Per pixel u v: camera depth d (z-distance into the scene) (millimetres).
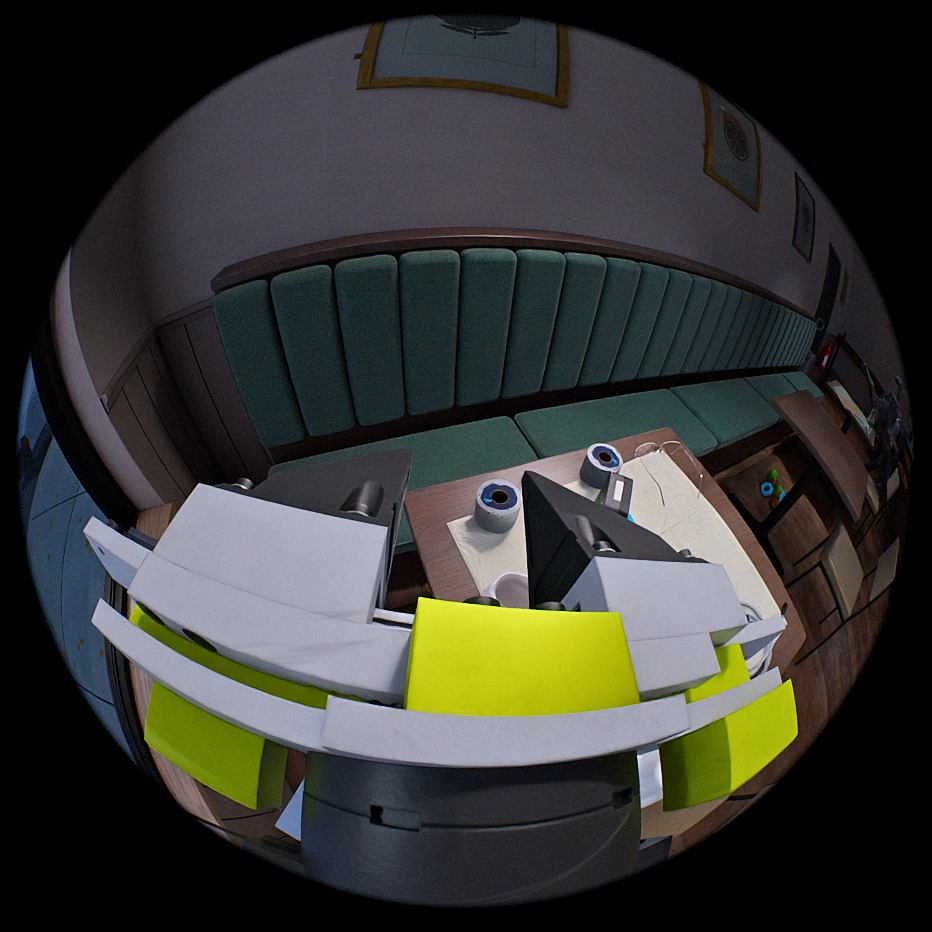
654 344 1233
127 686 325
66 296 200
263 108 365
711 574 68
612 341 1150
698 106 479
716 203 948
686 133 648
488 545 534
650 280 989
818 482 1717
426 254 754
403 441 1088
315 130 509
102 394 435
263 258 688
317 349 822
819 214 878
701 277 1061
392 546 89
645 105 561
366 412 1027
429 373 1007
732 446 1462
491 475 632
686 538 548
